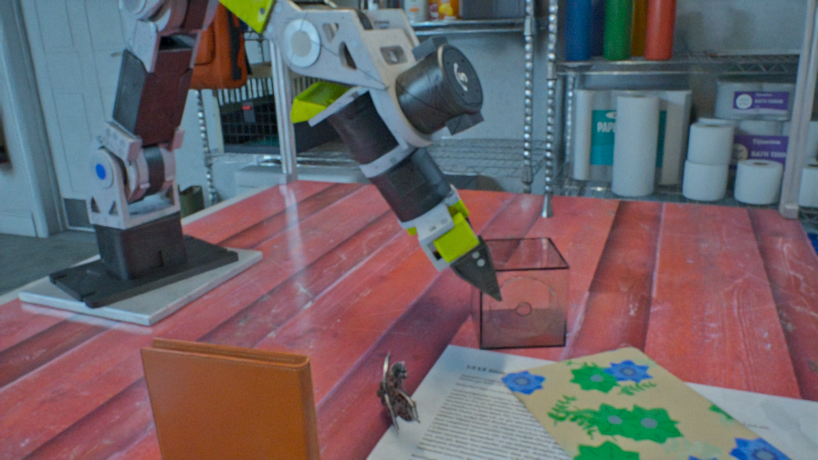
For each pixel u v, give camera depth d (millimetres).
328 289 705
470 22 1811
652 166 1813
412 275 733
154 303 660
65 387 530
